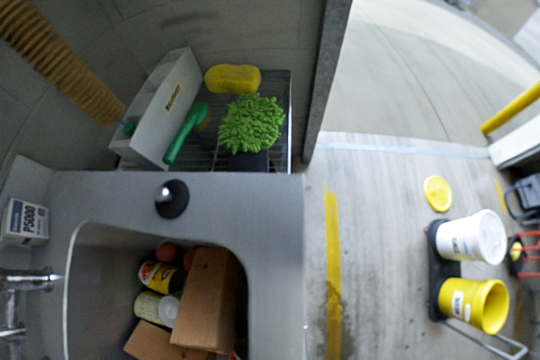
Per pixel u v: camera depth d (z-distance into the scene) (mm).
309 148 1023
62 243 159
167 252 342
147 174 219
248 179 219
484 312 507
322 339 770
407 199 1129
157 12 322
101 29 269
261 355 134
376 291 883
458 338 673
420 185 1176
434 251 867
